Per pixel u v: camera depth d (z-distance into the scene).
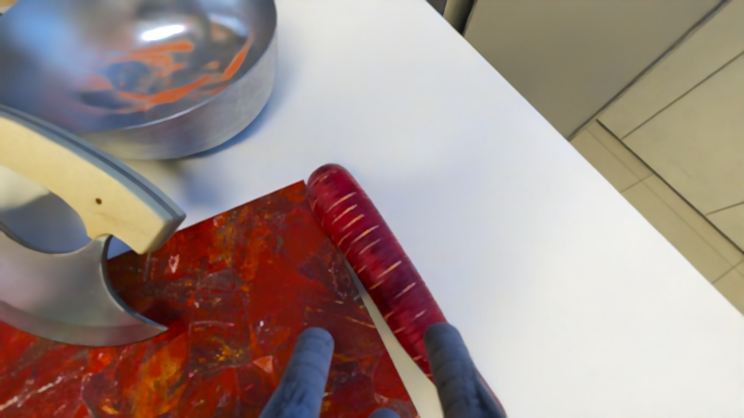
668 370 0.158
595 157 1.139
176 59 0.235
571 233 0.192
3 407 0.141
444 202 0.200
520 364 0.157
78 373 0.148
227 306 0.165
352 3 0.299
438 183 0.206
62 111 0.180
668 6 0.492
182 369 0.150
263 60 0.159
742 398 0.153
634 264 0.184
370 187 0.203
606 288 0.177
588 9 0.568
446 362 0.082
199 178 0.202
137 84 0.222
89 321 0.147
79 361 0.151
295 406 0.071
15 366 0.149
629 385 0.154
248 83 0.156
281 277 0.173
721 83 0.858
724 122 0.886
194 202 0.194
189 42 0.236
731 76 0.835
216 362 0.152
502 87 0.251
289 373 0.082
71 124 0.179
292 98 0.238
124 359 0.152
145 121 0.214
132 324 0.145
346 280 0.173
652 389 0.154
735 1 0.775
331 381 0.150
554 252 0.186
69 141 0.123
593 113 0.686
